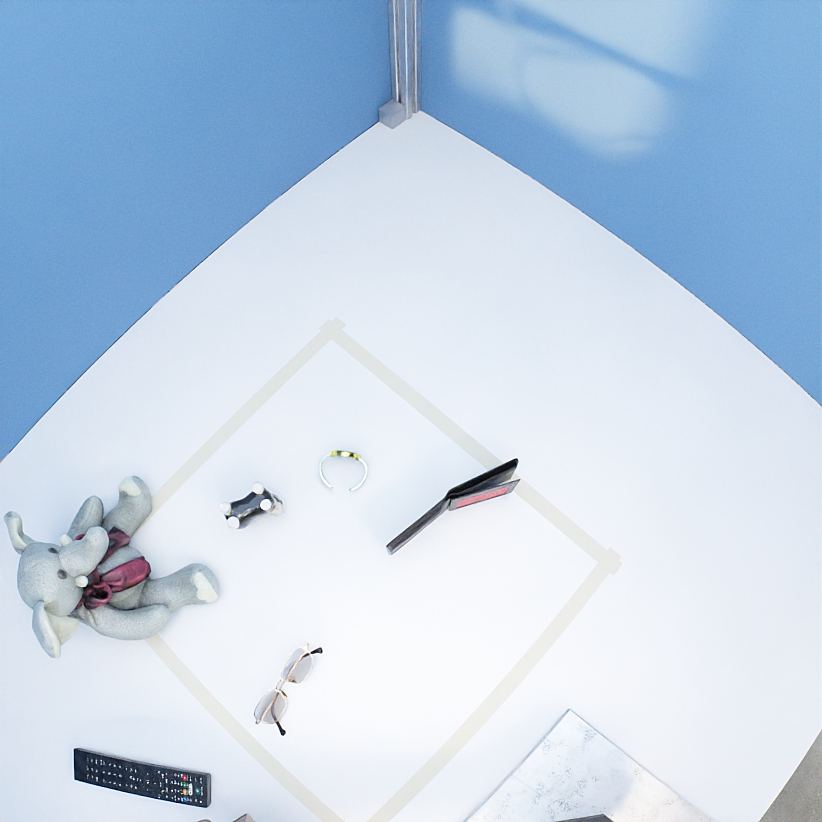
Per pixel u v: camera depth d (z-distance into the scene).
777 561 0.763
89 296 0.798
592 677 0.723
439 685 0.727
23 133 0.534
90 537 0.618
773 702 0.690
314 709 0.719
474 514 0.805
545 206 0.982
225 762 0.692
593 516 0.799
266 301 0.926
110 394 0.879
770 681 0.702
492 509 0.806
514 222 0.970
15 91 0.488
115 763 0.668
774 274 0.749
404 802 0.672
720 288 0.859
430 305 0.916
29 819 0.644
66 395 0.880
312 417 0.858
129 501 0.776
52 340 0.789
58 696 0.717
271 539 0.798
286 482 0.826
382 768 0.690
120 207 0.735
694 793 0.654
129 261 0.820
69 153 0.607
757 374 0.866
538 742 0.696
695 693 0.706
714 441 0.830
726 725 0.685
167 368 0.891
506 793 0.664
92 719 0.708
